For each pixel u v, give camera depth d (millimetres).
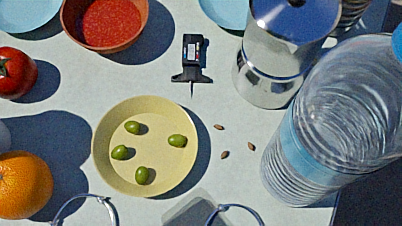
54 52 552
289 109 330
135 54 554
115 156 482
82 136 508
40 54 550
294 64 421
